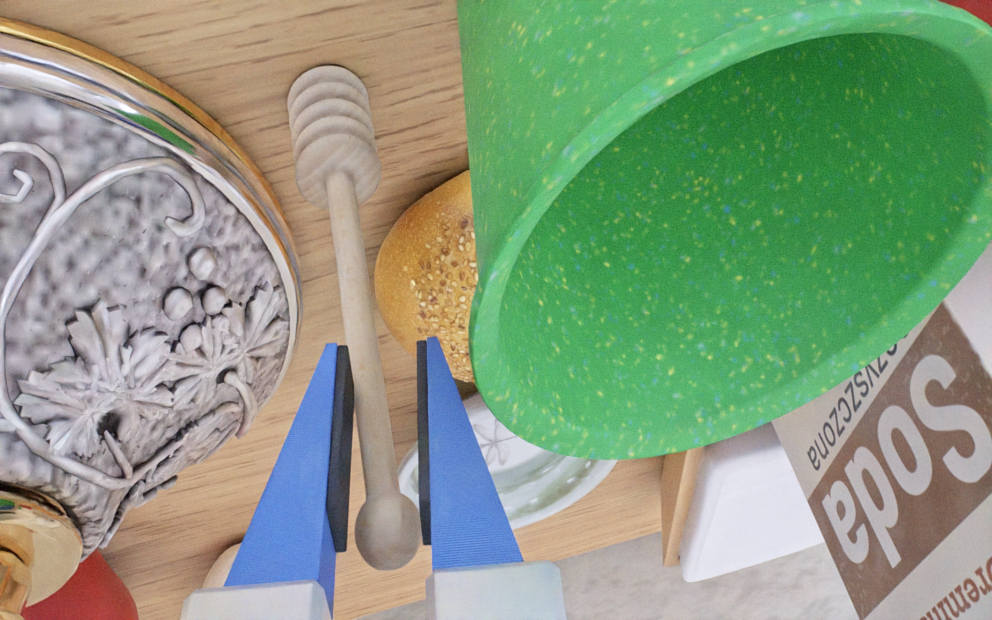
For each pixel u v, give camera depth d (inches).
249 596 4.55
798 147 6.12
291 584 4.62
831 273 5.88
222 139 7.92
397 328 9.54
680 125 6.90
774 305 6.12
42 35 6.81
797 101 6.09
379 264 9.32
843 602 18.69
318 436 5.41
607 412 5.82
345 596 16.91
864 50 5.28
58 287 7.01
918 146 5.13
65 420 7.15
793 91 6.11
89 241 7.08
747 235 6.36
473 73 5.16
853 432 9.72
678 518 14.43
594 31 4.04
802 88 6.03
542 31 4.38
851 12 3.41
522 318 5.56
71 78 6.77
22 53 6.58
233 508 13.28
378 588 17.05
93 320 7.19
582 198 6.73
